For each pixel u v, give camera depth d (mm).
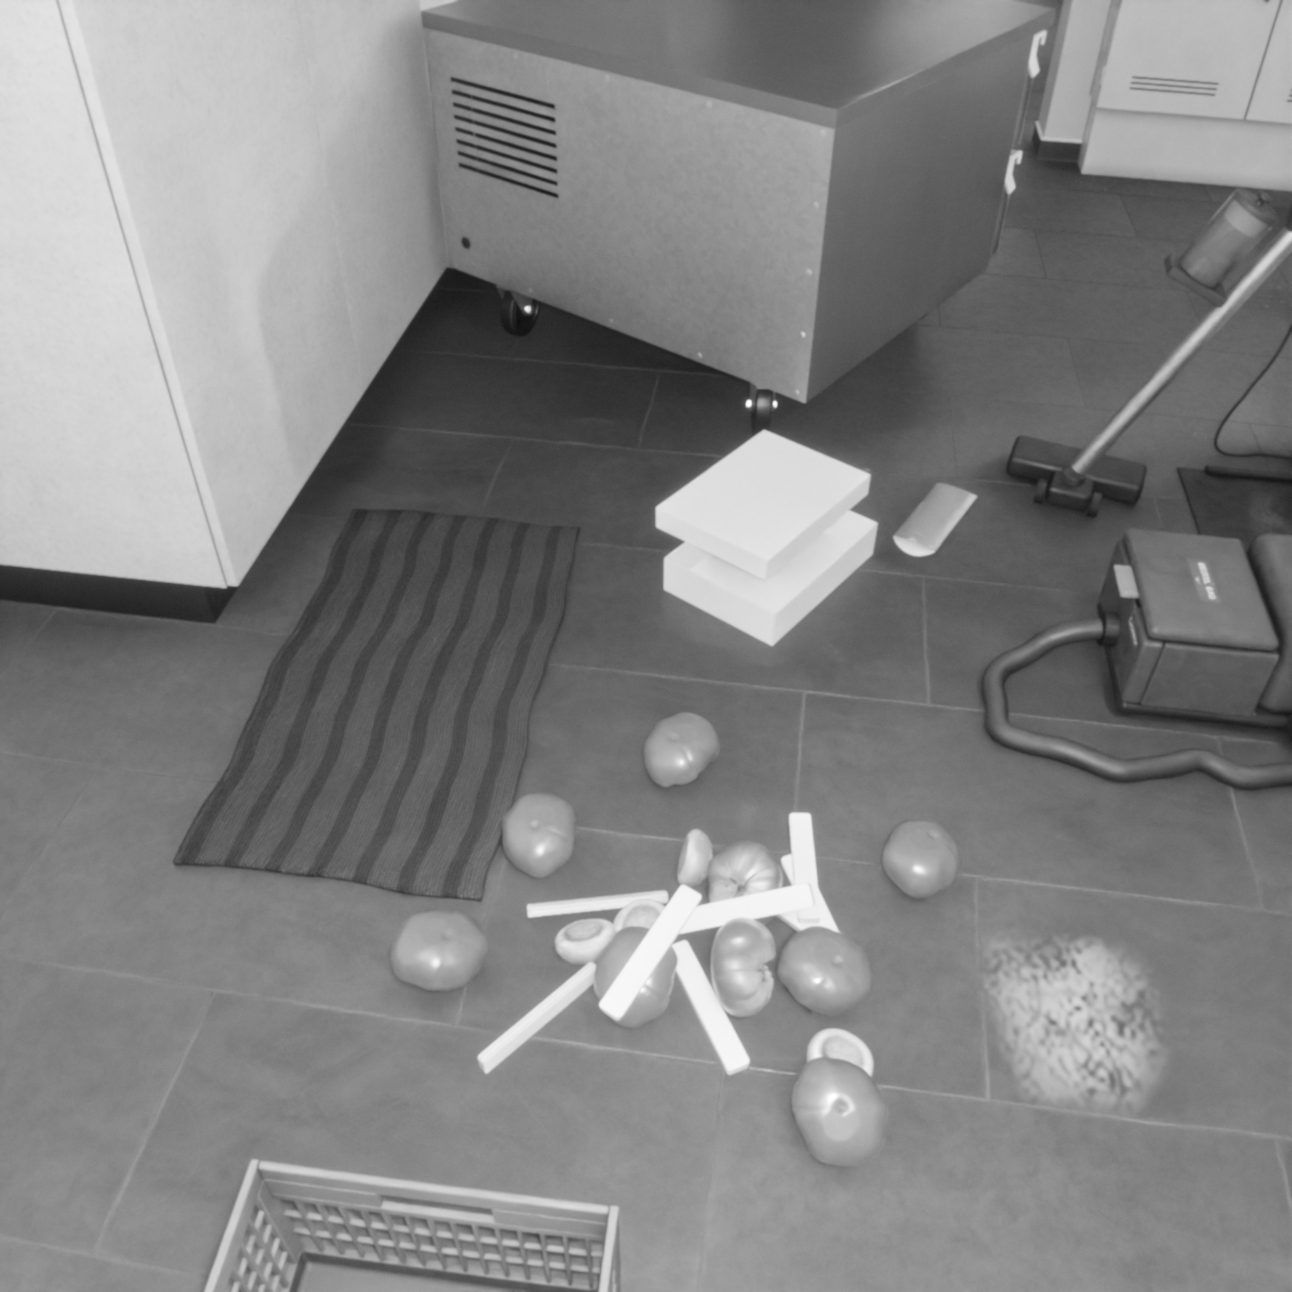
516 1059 1333
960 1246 1181
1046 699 1778
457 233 2463
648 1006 1326
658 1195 1219
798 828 1559
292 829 1571
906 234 2155
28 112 1351
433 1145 1256
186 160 1536
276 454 1914
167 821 1585
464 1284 1143
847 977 1345
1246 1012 1381
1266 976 1418
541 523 2101
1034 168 3460
